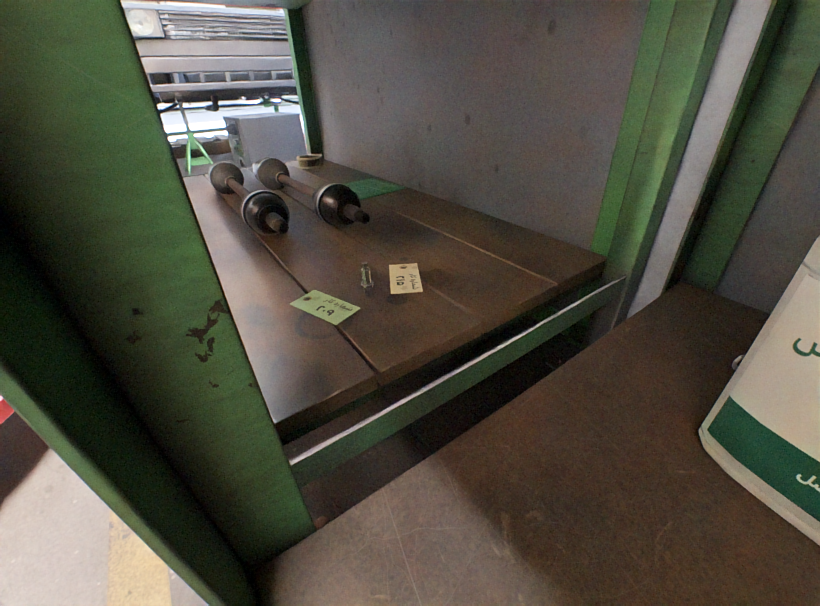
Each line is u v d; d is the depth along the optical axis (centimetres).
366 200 88.8
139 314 11.8
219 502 17.4
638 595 19.5
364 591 20.1
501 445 28.3
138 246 11.0
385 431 33.1
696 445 27.6
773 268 42.7
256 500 18.9
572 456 27.2
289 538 22.0
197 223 11.8
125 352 12.0
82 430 8.8
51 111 8.6
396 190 95.8
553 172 63.6
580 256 58.3
